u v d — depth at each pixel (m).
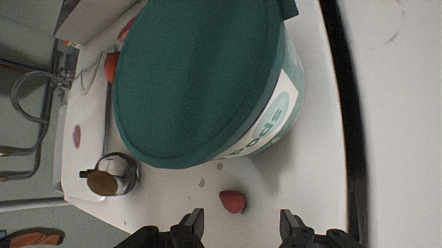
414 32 0.140
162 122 0.139
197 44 0.131
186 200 0.252
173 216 0.261
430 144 0.127
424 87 0.133
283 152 0.193
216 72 0.118
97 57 0.469
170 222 0.262
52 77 0.769
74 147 0.475
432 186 0.123
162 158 0.132
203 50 0.127
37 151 0.934
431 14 0.134
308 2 0.195
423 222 0.123
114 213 0.345
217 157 0.142
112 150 0.371
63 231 1.010
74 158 0.465
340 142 0.165
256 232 0.195
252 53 0.106
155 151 0.139
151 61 0.158
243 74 0.108
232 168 0.221
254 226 0.197
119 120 0.171
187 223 0.135
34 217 0.904
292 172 0.185
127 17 0.426
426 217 0.122
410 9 0.143
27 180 0.905
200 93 0.123
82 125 0.462
